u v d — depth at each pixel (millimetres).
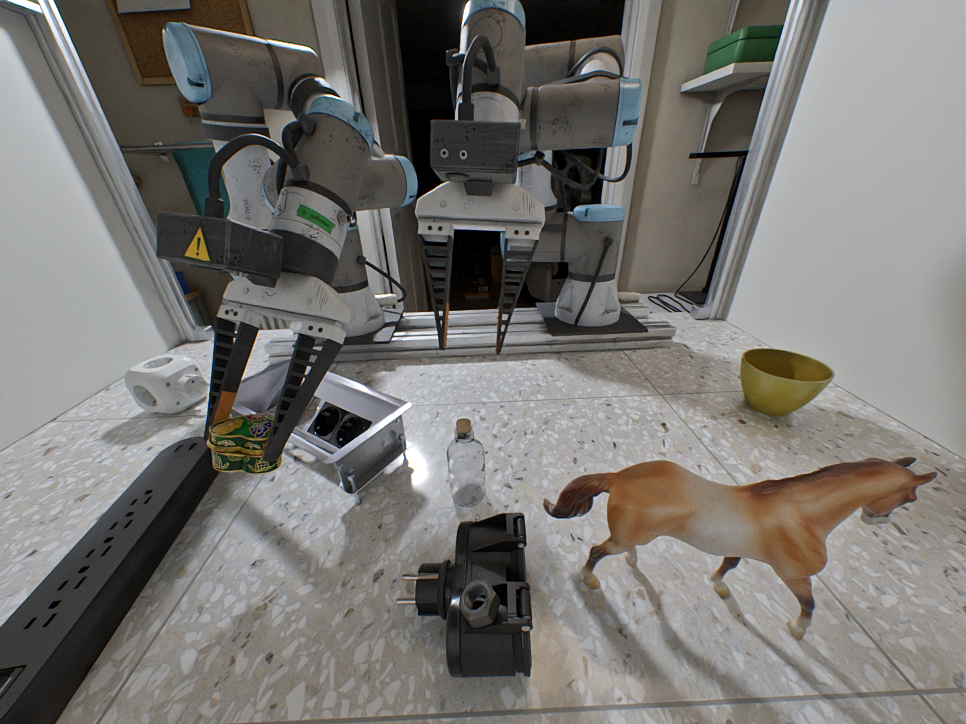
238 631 290
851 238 537
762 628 278
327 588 317
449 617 244
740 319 767
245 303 336
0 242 509
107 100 1168
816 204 588
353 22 1188
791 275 640
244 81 449
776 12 1109
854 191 530
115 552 313
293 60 478
